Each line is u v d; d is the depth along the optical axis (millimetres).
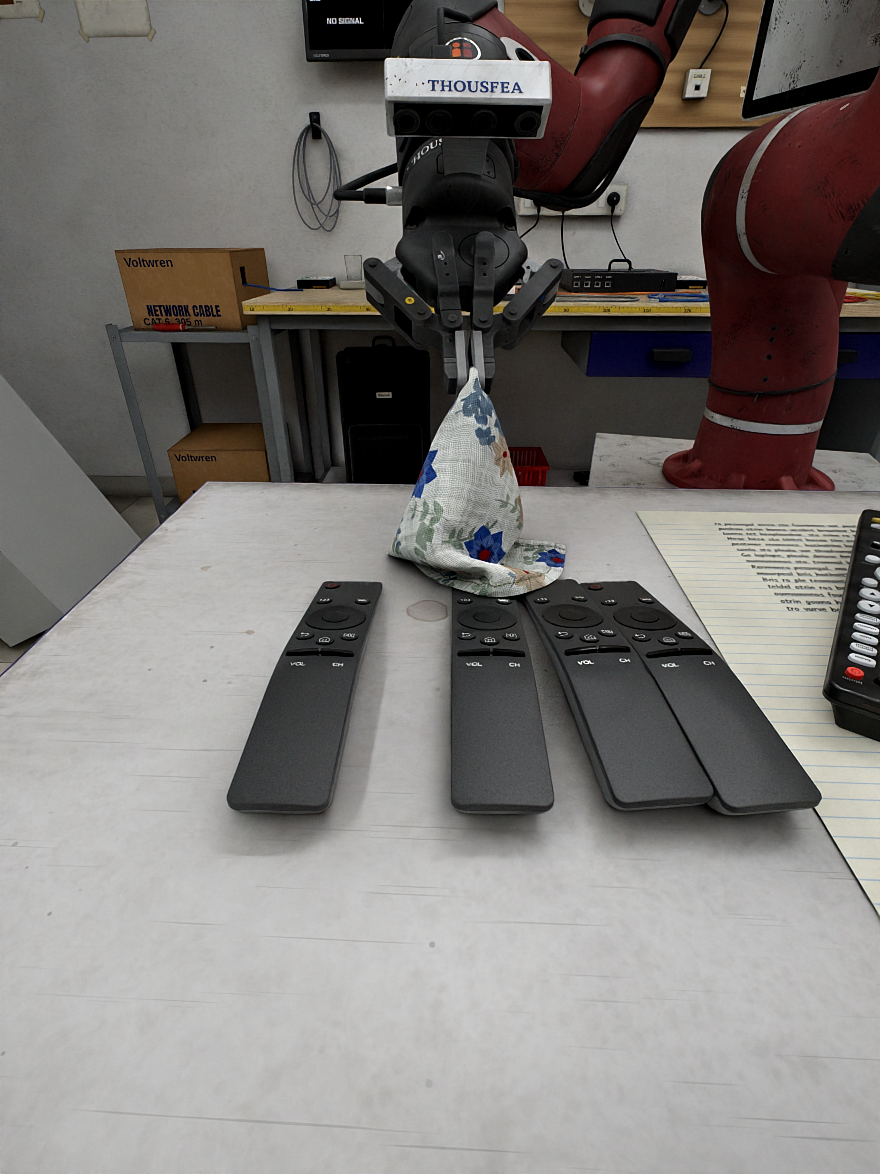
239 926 180
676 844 204
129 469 2385
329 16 1580
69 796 221
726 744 218
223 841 205
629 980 166
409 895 188
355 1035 155
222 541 406
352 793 222
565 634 278
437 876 194
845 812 213
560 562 374
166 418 2267
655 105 1699
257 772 208
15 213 1928
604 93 459
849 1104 143
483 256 351
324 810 203
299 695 238
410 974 168
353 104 1742
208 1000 162
